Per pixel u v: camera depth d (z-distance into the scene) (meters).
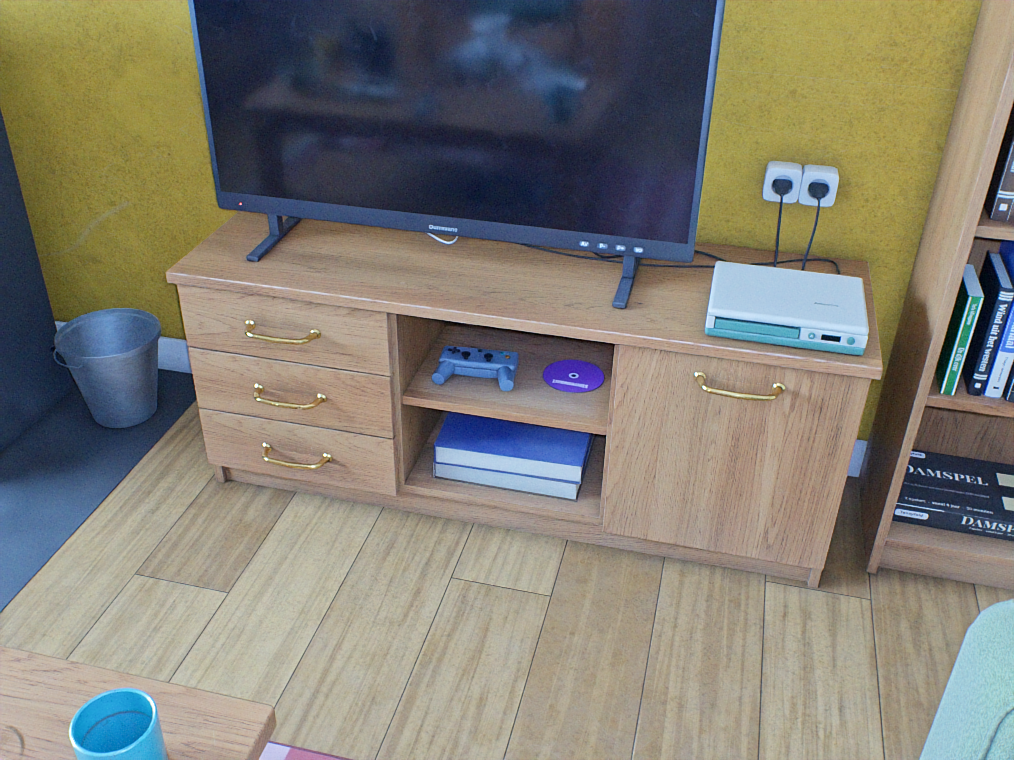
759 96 1.807
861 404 1.631
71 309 2.459
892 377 1.934
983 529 1.858
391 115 1.740
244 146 1.841
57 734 1.058
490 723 1.603
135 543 1.943
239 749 1.047
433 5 1.624
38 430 2.247
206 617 1.784
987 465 1.981
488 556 1.930
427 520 2.015
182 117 2.109
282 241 1.932
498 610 1.811
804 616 1.811
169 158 2.169
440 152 1.754
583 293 1.772
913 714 1.632
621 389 1.726
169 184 2.203
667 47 1.570
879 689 1.674
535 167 1.726
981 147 1.494
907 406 1.753
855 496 2.104
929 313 1.686
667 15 1.545
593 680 1.680
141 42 2.042
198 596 1.827
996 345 1.650
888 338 1.988
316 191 1.854
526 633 1.765
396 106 1.729
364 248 1.912
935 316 1.637
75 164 2.235
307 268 1.836
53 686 1.111
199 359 1.918
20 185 2.301
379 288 1.775
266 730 1.078
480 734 1.584
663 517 1.848
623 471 1.816
